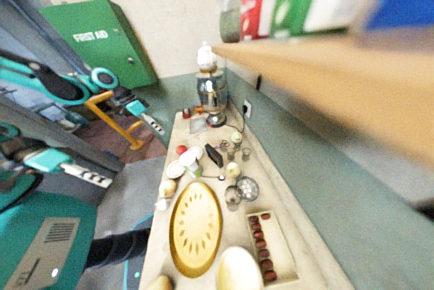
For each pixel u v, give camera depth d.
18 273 0.224
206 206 0.425
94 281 0.823
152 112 0.998
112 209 1.217
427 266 0.119
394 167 0.130
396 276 0.146
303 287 0.264
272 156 0.436
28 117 0.853
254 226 0.353
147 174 1.525
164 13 0.568
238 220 0.384
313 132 0.233
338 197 0.207
